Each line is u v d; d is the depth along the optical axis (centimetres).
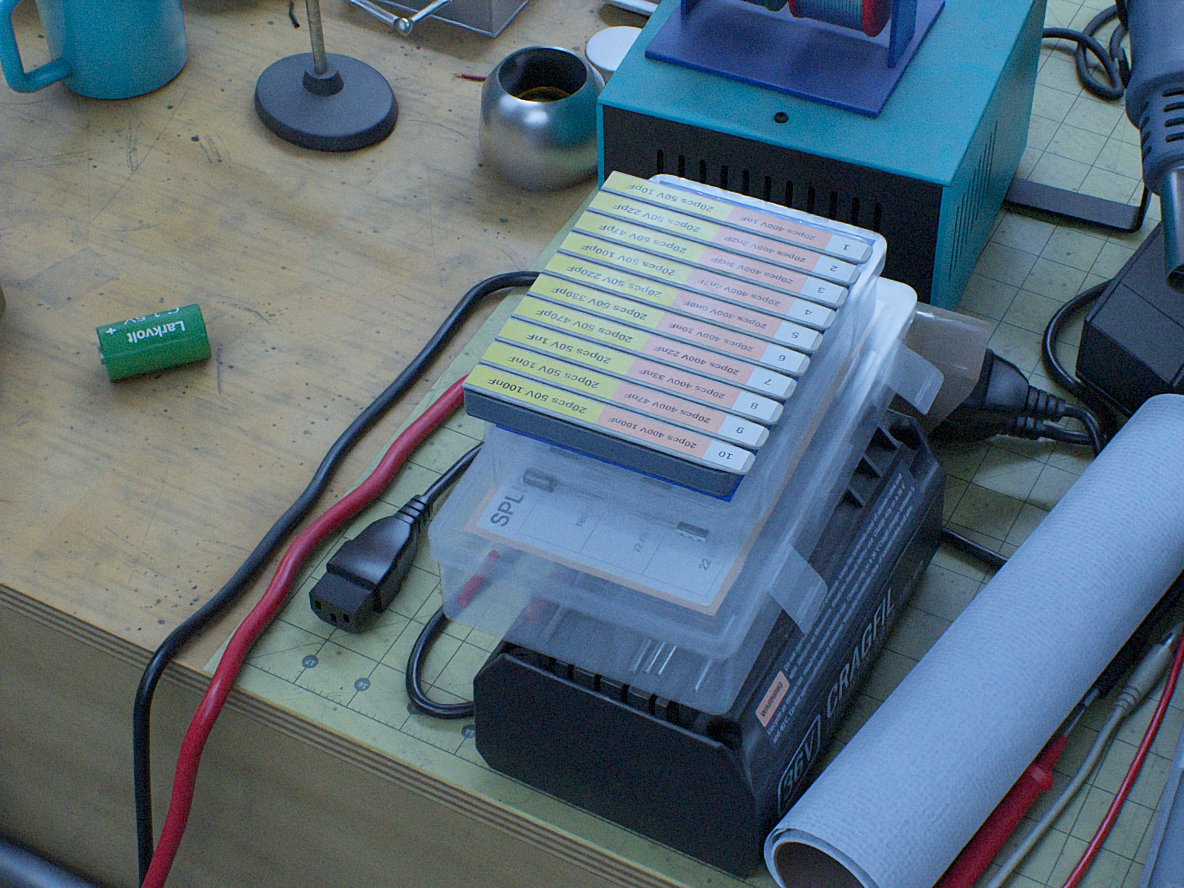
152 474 100.1
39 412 102.9
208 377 104.2
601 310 80.1
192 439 101.5
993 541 95.8
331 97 115.7
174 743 98.2
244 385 103.8
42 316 107.3
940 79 98.4
